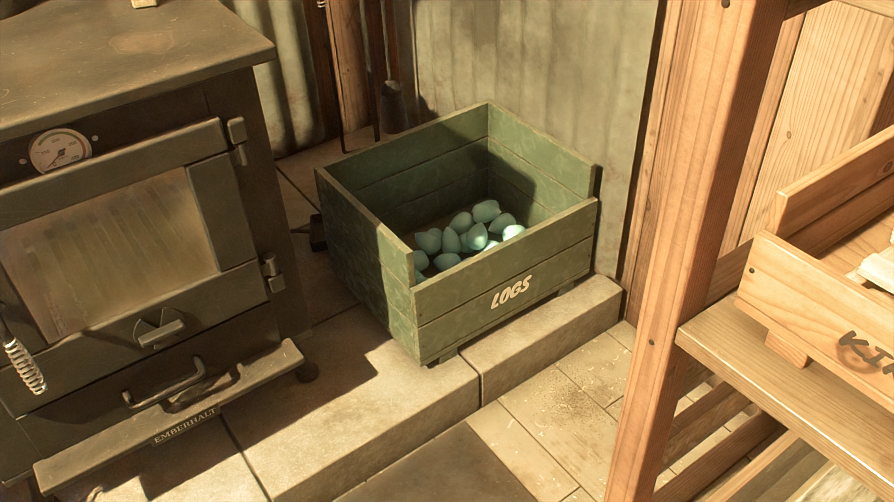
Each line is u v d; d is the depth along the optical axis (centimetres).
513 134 140.1
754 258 63.4
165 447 115.1
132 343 92.7
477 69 146.3
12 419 90.4
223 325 102.0
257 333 106.6
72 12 92.1
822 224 67.3
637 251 134.5
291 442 114.9
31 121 71.3
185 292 93.5
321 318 136.0
